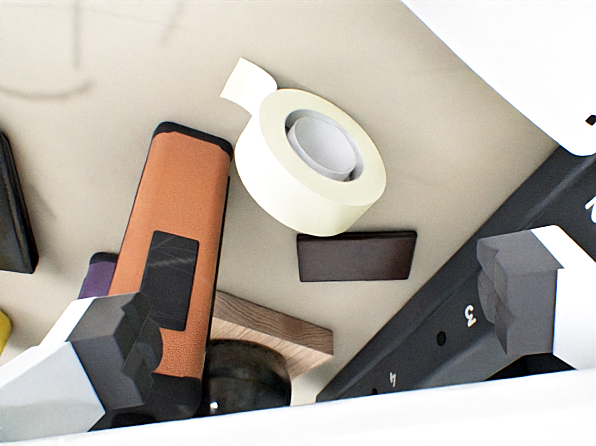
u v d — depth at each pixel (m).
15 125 0.209
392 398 0.054
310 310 0.325
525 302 0.086
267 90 0.190
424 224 0.258
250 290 0.307
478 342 0.238
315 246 0.262
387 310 0.325
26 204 0.247
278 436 0.051
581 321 0.082
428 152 0.220
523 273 0.083
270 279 0.297
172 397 0.139
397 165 0.226
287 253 0.277
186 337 0.150
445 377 0.267
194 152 0.198
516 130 0.210
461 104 0.200
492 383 0.053
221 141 0.207
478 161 0.224
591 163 0.197
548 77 0.157
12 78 0.191
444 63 0.186
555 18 0.153
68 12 0.171
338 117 0.196
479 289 0.104
